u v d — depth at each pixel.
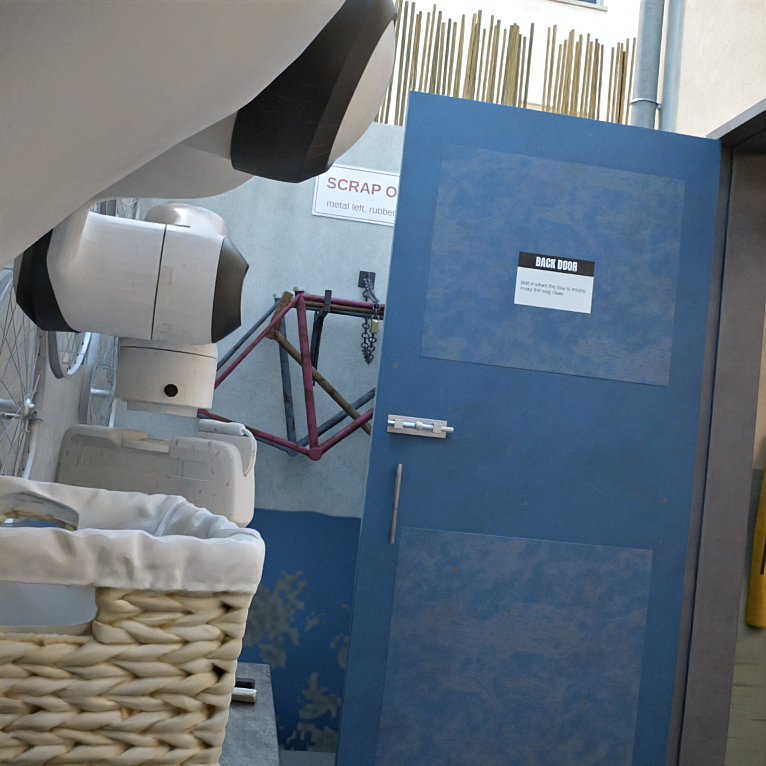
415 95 2.485
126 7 0.063
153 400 0.810
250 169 0.400
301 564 3.363
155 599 0.532
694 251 2.563
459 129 2.495
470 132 2.499
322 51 0.358
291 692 3.334
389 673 2.392
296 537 3.365
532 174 2.513
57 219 0.089
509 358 2.477
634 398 2.517
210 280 0.735
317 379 3.203
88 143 0.075
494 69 3.620
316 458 3.051
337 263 3.439
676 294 2.549
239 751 0.790
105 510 0.752
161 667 0.536
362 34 0.365
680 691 2.538
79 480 0.860
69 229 0.649
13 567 0.498
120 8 0.062
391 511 2.417
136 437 0.871
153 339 0.765
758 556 2.867
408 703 2.394
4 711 0.504
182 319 0.740
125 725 0.528
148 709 0.535
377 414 2.426
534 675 2.440
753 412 2.614
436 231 2.471
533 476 2.470
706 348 2.600
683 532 2.515
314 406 3.090
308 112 0.367
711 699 2.552
